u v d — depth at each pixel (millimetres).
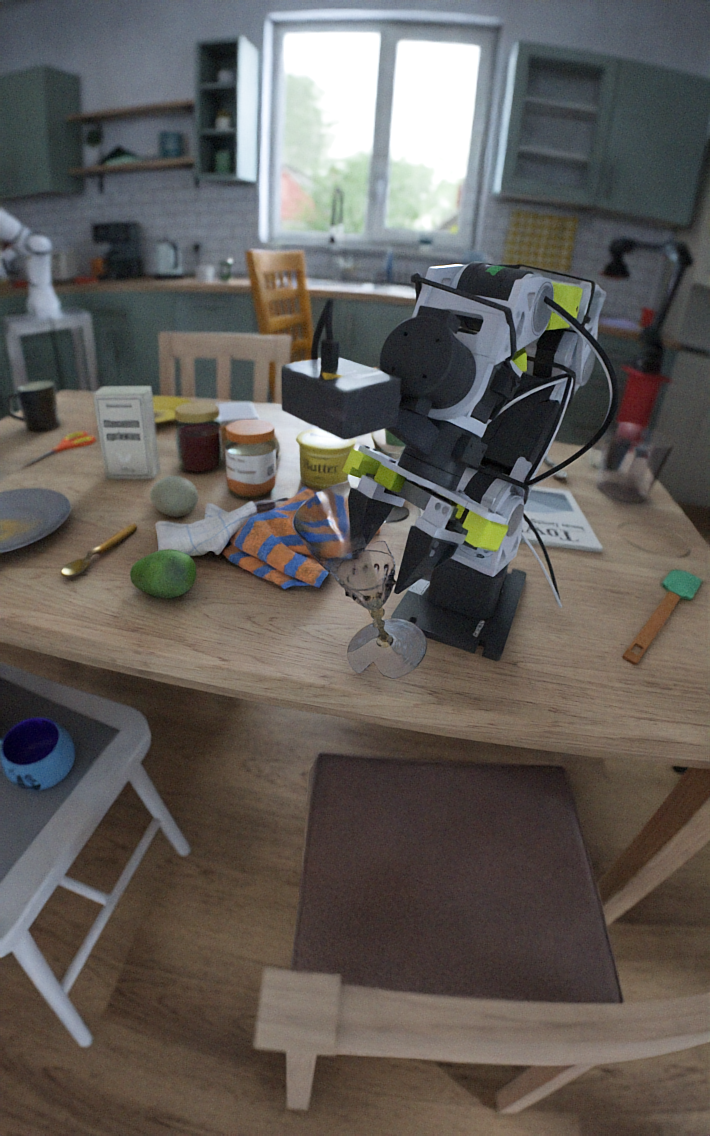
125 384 2820
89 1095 651
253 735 1345
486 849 662
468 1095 695
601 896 766
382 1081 717
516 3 1848
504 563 565
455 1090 703
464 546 587
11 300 2625
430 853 655
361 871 631
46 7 2086
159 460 928
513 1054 199
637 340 2073
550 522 797
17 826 627
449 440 401
